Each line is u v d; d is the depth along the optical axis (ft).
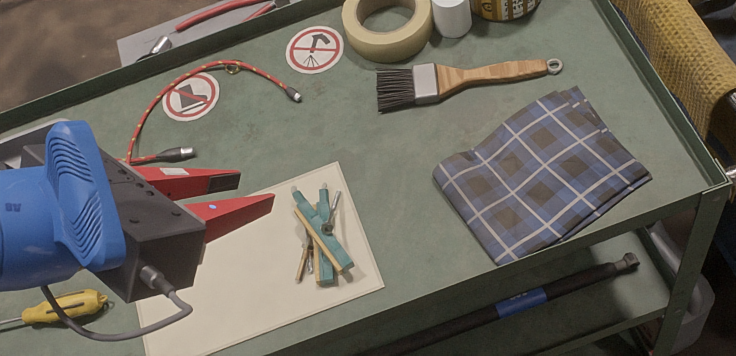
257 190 3.391
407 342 3.987
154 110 3.691
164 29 5.273
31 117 3.793
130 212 1.812
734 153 3.582
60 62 7.663
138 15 7.771
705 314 5.006
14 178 1.714
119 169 1.991
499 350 3.964
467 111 3.391
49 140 1.684
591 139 3.198
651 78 3.260
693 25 3.321
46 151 1.699
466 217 3.124
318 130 3.479
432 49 3.574
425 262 3.104
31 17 8.019
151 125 3.654
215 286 3.207
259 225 3.301
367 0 3.663
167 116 3.662
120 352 3.154
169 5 7.761
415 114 3.430
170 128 3.627
